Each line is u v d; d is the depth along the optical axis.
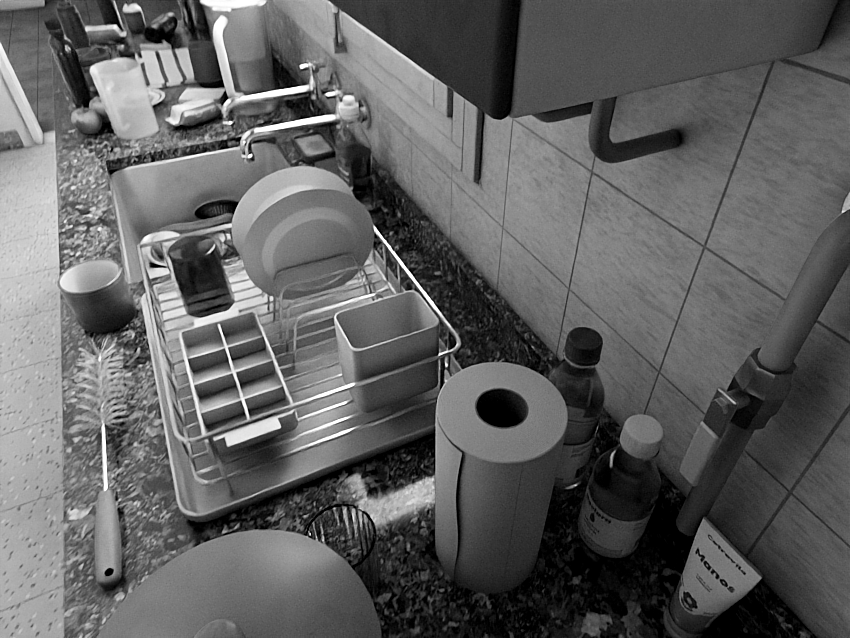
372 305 0.720
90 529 0.658
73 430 0.761
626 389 0.653
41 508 1.668
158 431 0.758
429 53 0.340
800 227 0.417
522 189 0.728
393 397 0.726
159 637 0.395
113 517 0.647
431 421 0.762
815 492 0.470
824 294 0.372
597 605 0.591
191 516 0.651
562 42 0.288
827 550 0.477
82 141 1.408
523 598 0.596
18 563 1.551
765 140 0.422
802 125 0.395
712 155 0.465
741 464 0.532
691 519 0.545
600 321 0.660
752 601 0.545
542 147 0.665
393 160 1.110
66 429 0.762
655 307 0.572
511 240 0.790
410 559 0.627
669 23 0.309
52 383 2.024
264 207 0.827
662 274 0.551
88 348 0.875
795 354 0.407
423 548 0.636
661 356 0.585
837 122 0.376
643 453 0.515
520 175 0.723
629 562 0.623
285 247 0.793
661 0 0.299
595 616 0.583
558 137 0.634
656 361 0.594
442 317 0.750
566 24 0.283
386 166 1.155
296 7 1.368
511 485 0.475
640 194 0.547
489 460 0.458
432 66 0.342
